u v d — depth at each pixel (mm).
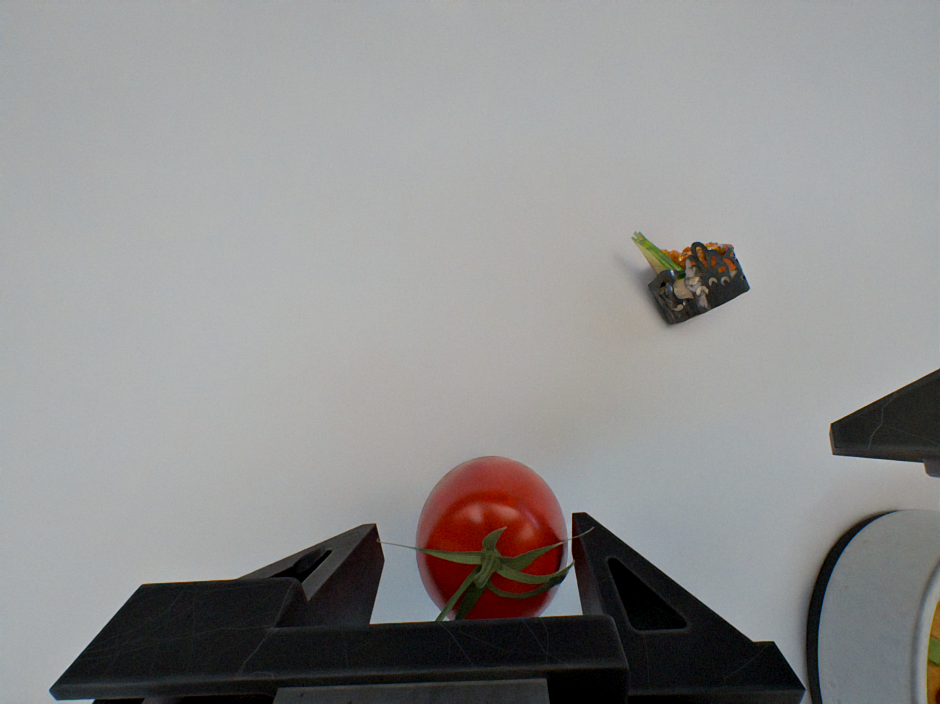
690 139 304
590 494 217
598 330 245
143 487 180
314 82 254
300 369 206
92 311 195
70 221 204
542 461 217
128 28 239
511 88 283
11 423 177
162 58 238
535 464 216
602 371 238
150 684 55
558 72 296
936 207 338
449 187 252
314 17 267
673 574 215
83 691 56
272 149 236
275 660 56
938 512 225
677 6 343
